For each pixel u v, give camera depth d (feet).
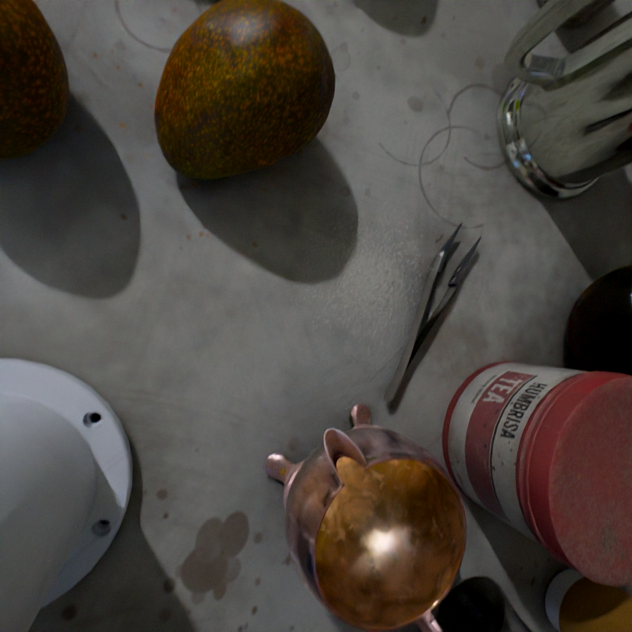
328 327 0.820
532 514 0.660
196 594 0.736
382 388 0.852
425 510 0.746
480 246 0.932
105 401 0.691
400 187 0.874
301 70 0.561
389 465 0.782
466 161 0.925
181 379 0.735
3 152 0.546
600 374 0.704
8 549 0.373
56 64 0.548
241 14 0.536
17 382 0.631
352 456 0.597
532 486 0.650
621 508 0.667
